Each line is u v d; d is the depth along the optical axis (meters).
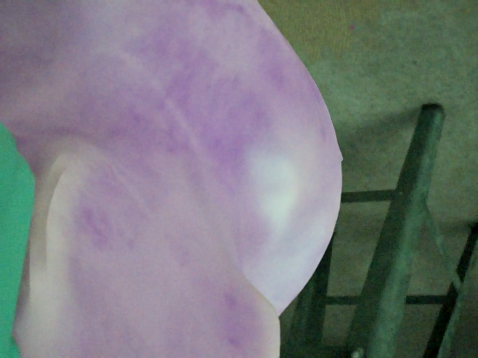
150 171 0.127
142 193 0.122
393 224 1.784
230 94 0.147
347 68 1.887
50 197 0.104
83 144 0.119
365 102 1.951
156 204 0.123
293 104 0.156
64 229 0.101
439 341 2.002
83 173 0.112
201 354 0.110
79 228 0.105
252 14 0.157
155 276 0.113
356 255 2.403
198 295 0.117
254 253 0.159
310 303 2.216
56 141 0.118
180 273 0.117
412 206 1.793
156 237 0.118
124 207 0.116
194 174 0.135
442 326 2.026
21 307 0.092
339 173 0.175
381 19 1.763
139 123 0.133
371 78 1.892
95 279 0.103
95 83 0.135
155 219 0.120
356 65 1.874
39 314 0.092
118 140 0.127
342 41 1.833
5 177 0.074
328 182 0.169
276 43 0.159
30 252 0.096
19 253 0.072
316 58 1.887
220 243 0.131
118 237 0.112
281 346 1.746
